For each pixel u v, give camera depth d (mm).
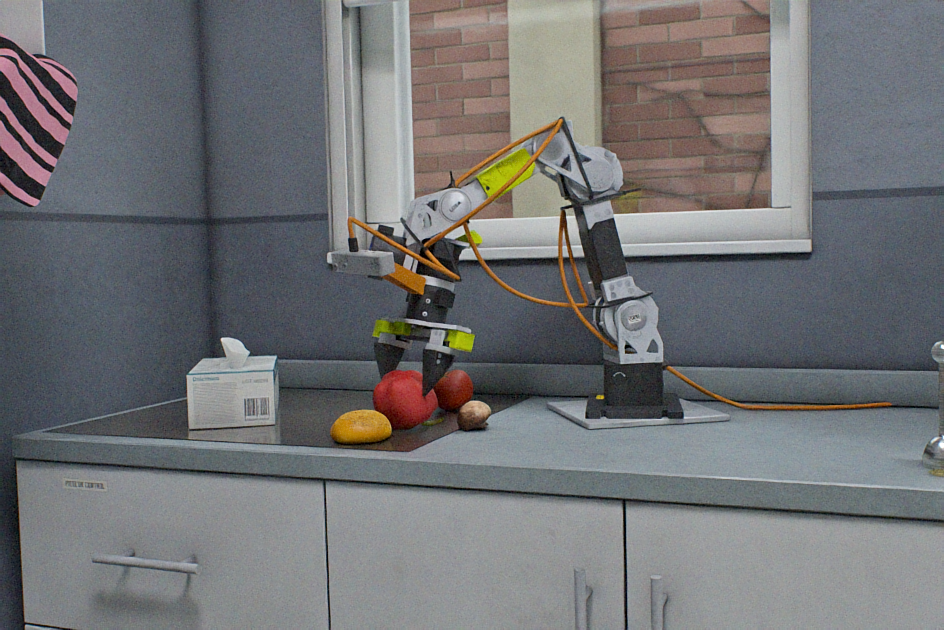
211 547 1266
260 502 1235
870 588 981
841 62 1443
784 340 1496
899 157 1423
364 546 1185
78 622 1355
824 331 1474
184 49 1796
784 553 1008
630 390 1381
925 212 1415
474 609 1138
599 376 1580
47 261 1499
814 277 1475
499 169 1338
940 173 1405
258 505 1236
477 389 1658
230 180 1835
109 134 1621
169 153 1758
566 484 1083
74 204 1550
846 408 1411
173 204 1767
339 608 1203
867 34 1428
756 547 1018
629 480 1057
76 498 1342
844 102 1445
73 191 1548
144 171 1698
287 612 1231
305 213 1782
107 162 1616
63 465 1347
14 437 1369
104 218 1609
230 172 1834
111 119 1625
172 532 1287
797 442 1188
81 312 1563
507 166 1339
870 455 1105
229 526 1254
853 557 985
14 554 1441
